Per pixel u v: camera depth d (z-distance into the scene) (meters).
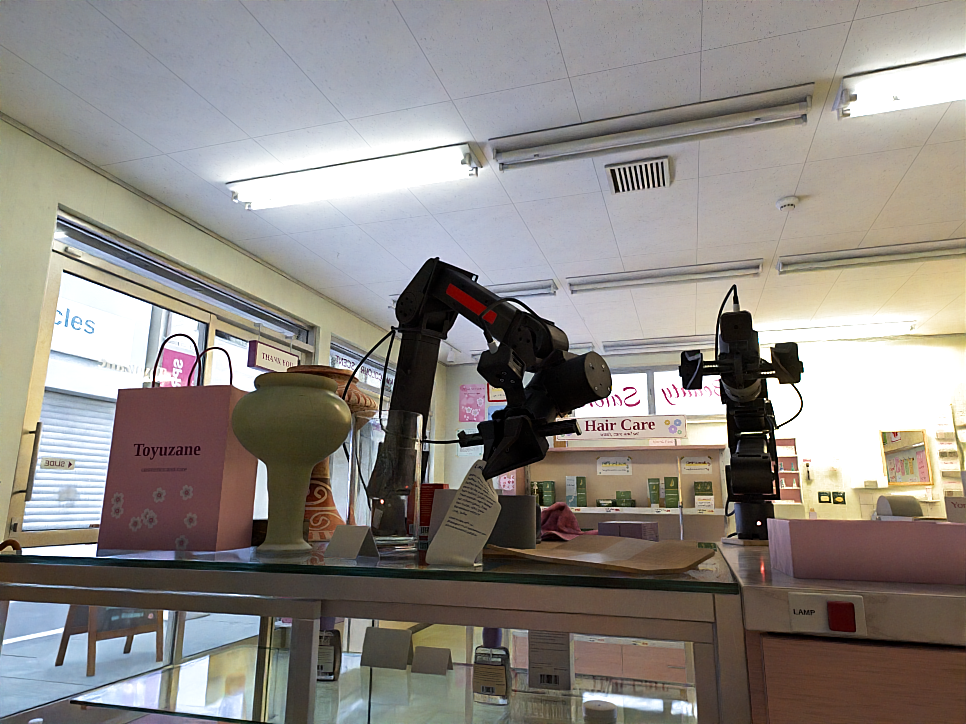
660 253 3.978
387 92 2.437
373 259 4.110
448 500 1.138
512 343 0.867
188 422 0.885
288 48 2.209
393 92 2.437
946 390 5.717
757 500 1.068
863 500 5.730
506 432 0.756
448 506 1.133
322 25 2.101
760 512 1.051
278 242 3.854
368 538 0.753
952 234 3.687
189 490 0.863
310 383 0.834
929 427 5.699
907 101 2.387
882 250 3.864
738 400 1.051
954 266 4.175
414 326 1.035
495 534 0.828
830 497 5.790
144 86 2.422
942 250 3.782
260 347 4.014
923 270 4.247
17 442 2.585
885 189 3.166
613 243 3.830
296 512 0.826
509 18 2.063
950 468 5.563
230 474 0.877
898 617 0.491
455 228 3.635
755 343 1.048
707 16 2.053
